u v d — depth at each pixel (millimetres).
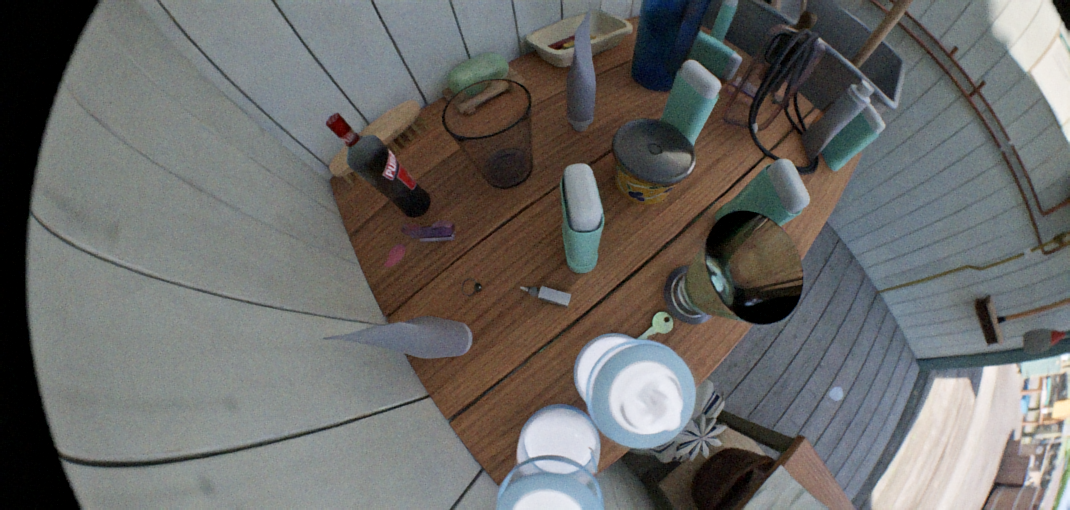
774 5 448
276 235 161
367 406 158
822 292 1015
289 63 167
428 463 170
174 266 58
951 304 613
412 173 317
